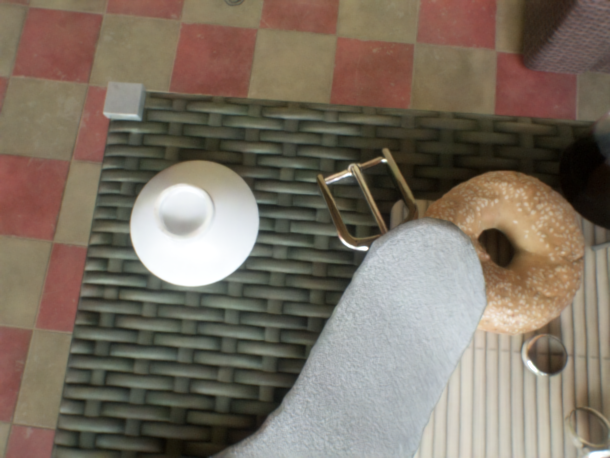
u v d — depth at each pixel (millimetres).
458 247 221
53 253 1045
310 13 1155
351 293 253
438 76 1116
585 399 242
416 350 242
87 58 1140
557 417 241
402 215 263
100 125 1104
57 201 1069
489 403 243
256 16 1156
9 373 995
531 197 237
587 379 244
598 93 1101
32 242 1051
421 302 238
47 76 1132
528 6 1083
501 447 238
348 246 255
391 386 239
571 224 233
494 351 248
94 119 1108
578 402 242
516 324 228
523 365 246
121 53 1141
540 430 240
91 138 1098
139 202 264
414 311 241
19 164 1088
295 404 241
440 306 231
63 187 1075
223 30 1149
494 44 1131
